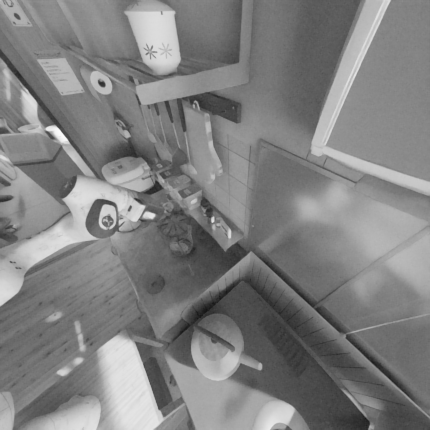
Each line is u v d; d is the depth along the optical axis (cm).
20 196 263.5
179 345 73.6
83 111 144.9
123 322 151.9
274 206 55.1
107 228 49.0
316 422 60.1
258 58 36.0
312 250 51.9
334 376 79.9
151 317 81.0
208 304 86.2
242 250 91.9
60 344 144.9
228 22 37.4
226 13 36.9
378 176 25.7
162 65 32.4
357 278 44.4
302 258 57.6
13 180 288.7
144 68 41.2
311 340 80.1
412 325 40.3
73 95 137.2
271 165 47.3
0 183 284.0
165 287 89.9
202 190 95.4
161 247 105.4
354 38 19.9
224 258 99.3
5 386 132.5
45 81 126.7
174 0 45.8
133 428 67.1
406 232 31.4
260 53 35.2
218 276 92.7
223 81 36.3
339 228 41.0
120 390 73.2
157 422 67.5
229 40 39.1
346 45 22.2
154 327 78.4
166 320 80.2
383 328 46.9
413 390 51.1
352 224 38.0
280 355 70.4
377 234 35.2
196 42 46.5
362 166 25.5
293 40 30.2
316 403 62.5
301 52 30.1
